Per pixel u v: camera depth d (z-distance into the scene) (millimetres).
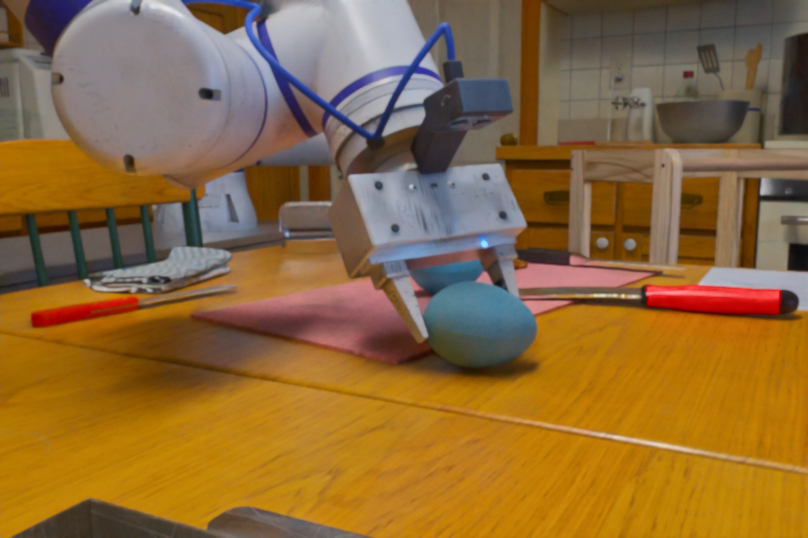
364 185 503
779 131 1972
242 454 366
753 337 590
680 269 932
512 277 542
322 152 1467
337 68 542
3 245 1207
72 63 413
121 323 650
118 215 2351
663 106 2067
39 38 454
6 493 325
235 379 487
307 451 369
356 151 530
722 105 1977
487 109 467
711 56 2254
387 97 523
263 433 393
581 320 653
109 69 413
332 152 558
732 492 323
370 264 496
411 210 509
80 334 611
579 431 398
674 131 2066
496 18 2893
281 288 815
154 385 476
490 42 2913
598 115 2661
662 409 427
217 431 396
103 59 412
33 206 884
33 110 2268
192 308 712
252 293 786
